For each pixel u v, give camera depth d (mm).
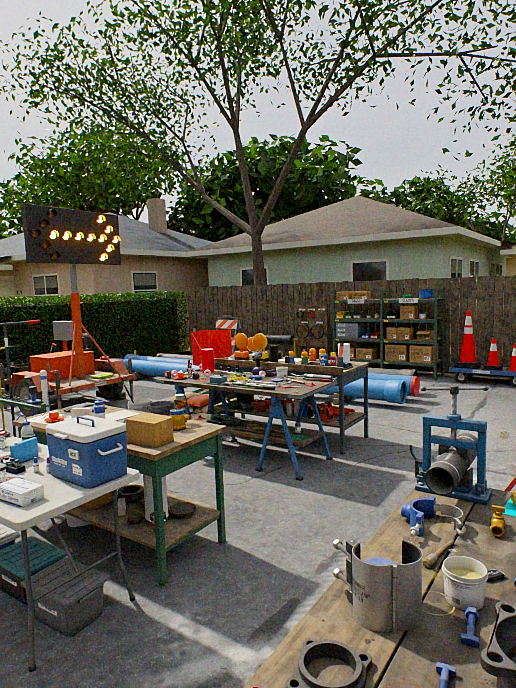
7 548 2943
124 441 2581
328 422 5151
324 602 1442
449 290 8917
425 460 2203
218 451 3244
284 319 11007
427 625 1331
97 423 2616
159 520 2817
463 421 2086
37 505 2265
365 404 5476
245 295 11550
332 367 4935
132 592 2747
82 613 2509
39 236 6516
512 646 829
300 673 1143
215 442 3230
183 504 3320
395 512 1992
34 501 2301
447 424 2124
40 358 7250
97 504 3400
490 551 1683
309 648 1206
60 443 2523
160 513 2822
